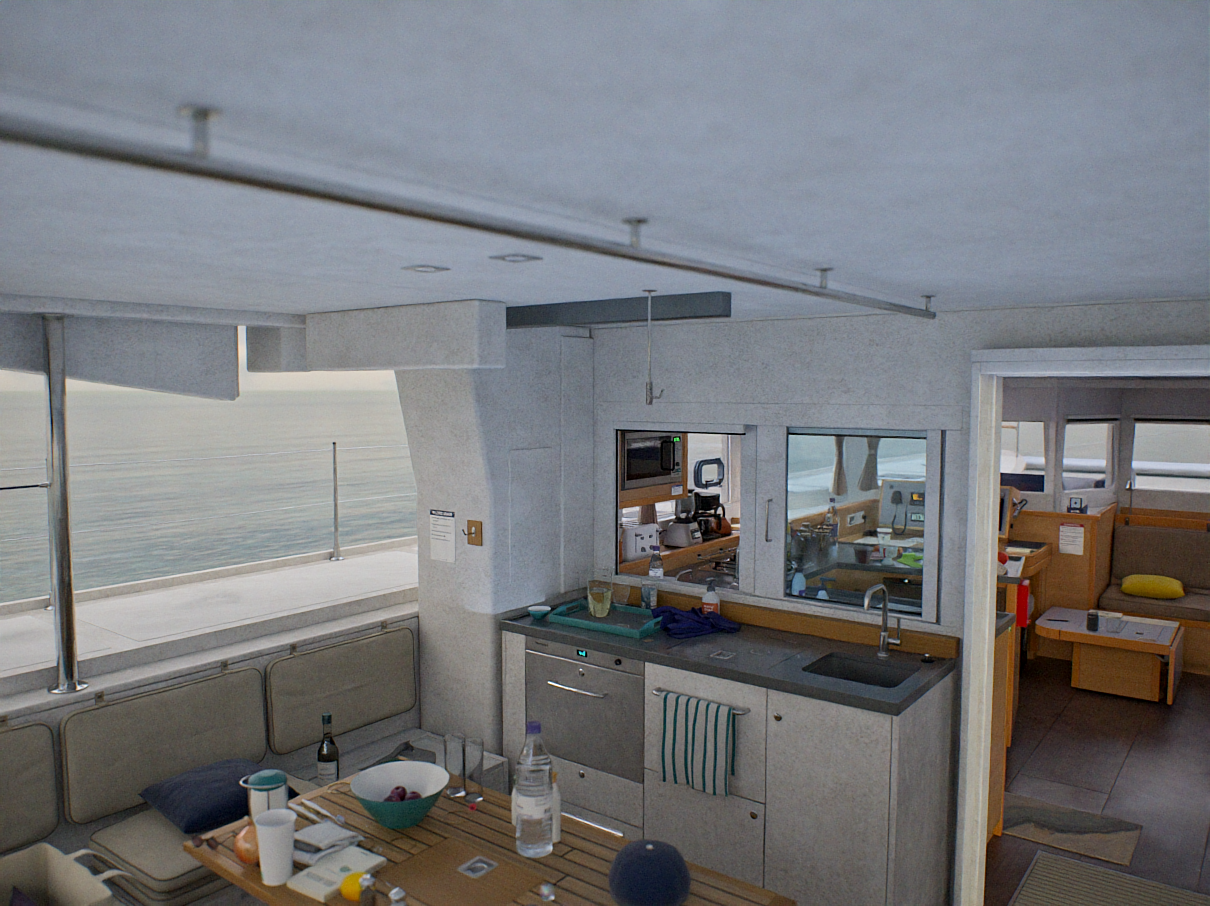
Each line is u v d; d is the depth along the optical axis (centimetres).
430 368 294.3
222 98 86.0
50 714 273.5
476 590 366.1
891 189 125.7
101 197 129.9
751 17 67.5
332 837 214.9
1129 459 668.8
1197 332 266.2
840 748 277.7
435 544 379.2
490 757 357.9
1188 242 168.0
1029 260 193.5
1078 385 598.6
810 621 341.6
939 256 188.7
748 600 363.4
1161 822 382.4
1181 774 430.5
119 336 301.4
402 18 67.6
